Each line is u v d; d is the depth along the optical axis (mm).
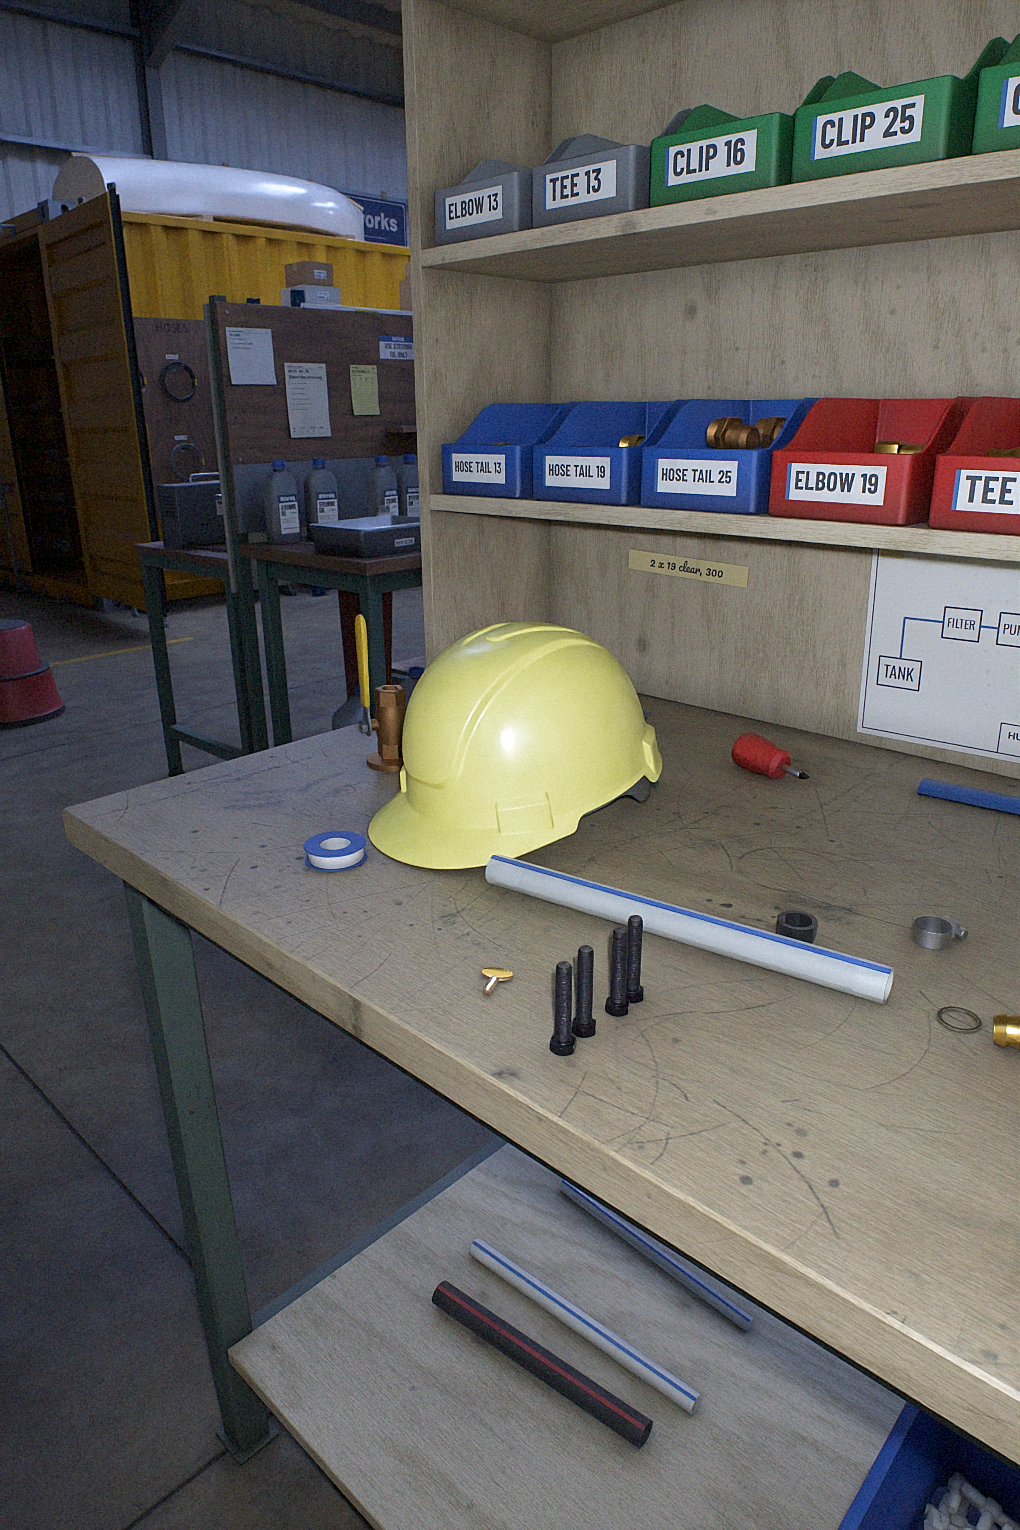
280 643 2903
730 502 858
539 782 776
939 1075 525
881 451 840
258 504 2822
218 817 883
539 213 916
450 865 767
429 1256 1260
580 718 781
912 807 883
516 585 1263
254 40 9186
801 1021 575
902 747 1022
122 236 5000
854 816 866
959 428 791
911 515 762
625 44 1024
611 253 957
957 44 811
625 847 811
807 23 891
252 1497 1150
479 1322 1134
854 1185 451
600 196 864
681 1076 530
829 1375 1086
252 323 2670
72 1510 1132
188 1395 1278
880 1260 409
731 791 927
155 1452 1203
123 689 4717
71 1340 1357
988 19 789
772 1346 1124
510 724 768
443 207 996
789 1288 415
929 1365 373
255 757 1038
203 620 6308
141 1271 1474
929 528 746
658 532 1166
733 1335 1140
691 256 977
